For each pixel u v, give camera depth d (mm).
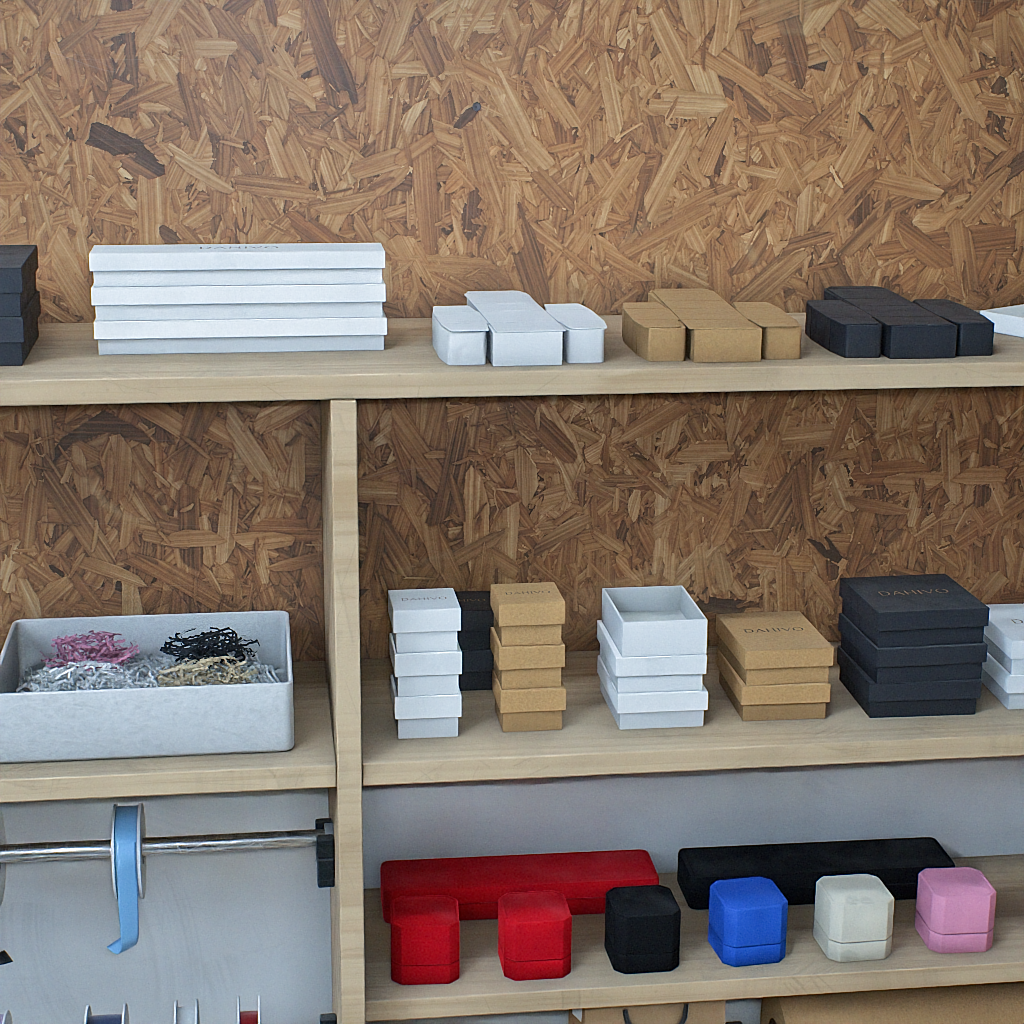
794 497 1621
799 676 1468
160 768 1375
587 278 1546
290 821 1626
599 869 1618
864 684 1484
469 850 1656
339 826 1393
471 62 1487
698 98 1518
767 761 1429
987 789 1707
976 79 1544
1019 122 1558
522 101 1501
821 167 1547
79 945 1632
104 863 1614
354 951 1422
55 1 1435
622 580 1620
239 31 1458
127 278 1355
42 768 1373
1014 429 1630
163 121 1469
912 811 1703
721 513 1616
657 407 1583
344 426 1313
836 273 1572
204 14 1451
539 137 1510
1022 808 1717
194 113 1470
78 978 1640
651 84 1510
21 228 1476
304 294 1372
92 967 1639
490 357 1351
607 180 1526
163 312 1365
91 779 1362
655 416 1585
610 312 1556
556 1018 1712
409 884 1589
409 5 1470
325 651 1586
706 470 1604
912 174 1558
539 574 1609
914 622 1459
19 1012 1641
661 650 1440
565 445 1581
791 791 1682
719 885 1550
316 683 1544
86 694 1372
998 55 1541
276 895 1643
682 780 1665
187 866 1625
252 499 1558
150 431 1532
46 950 1629
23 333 1318
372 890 1648
